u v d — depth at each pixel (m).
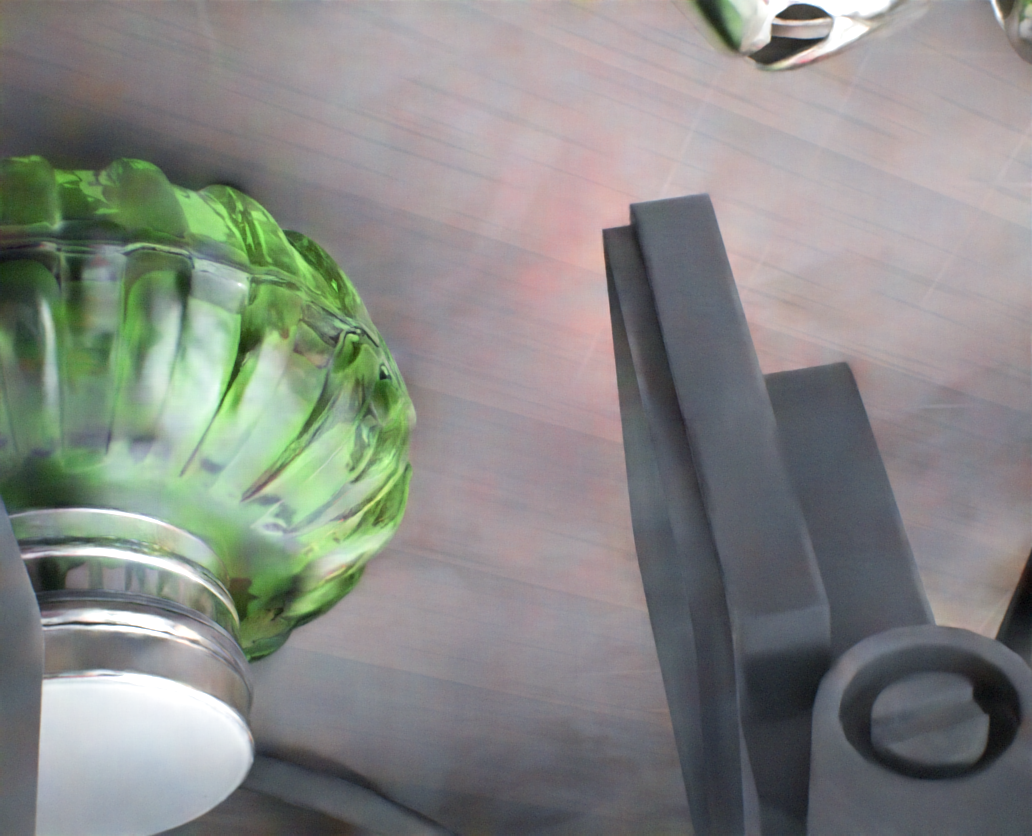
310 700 0.344
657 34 0.242
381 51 0.238
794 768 0.124
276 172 0.250
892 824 0.114
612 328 0.157
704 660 0.126
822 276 0.280
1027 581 0.305
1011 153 0.267
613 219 0.266
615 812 0.392
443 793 0.376
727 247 0.273
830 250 0.276
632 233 0.150
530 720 0.360
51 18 0.226
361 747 0.359
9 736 0.153
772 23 0.243
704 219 0.148
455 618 0.332
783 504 0.128
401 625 0.331
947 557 0.340
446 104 0.246
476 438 0.296
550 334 0.281
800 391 0.147
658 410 0.137
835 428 0.144
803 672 0.125
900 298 0.286
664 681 0.159
